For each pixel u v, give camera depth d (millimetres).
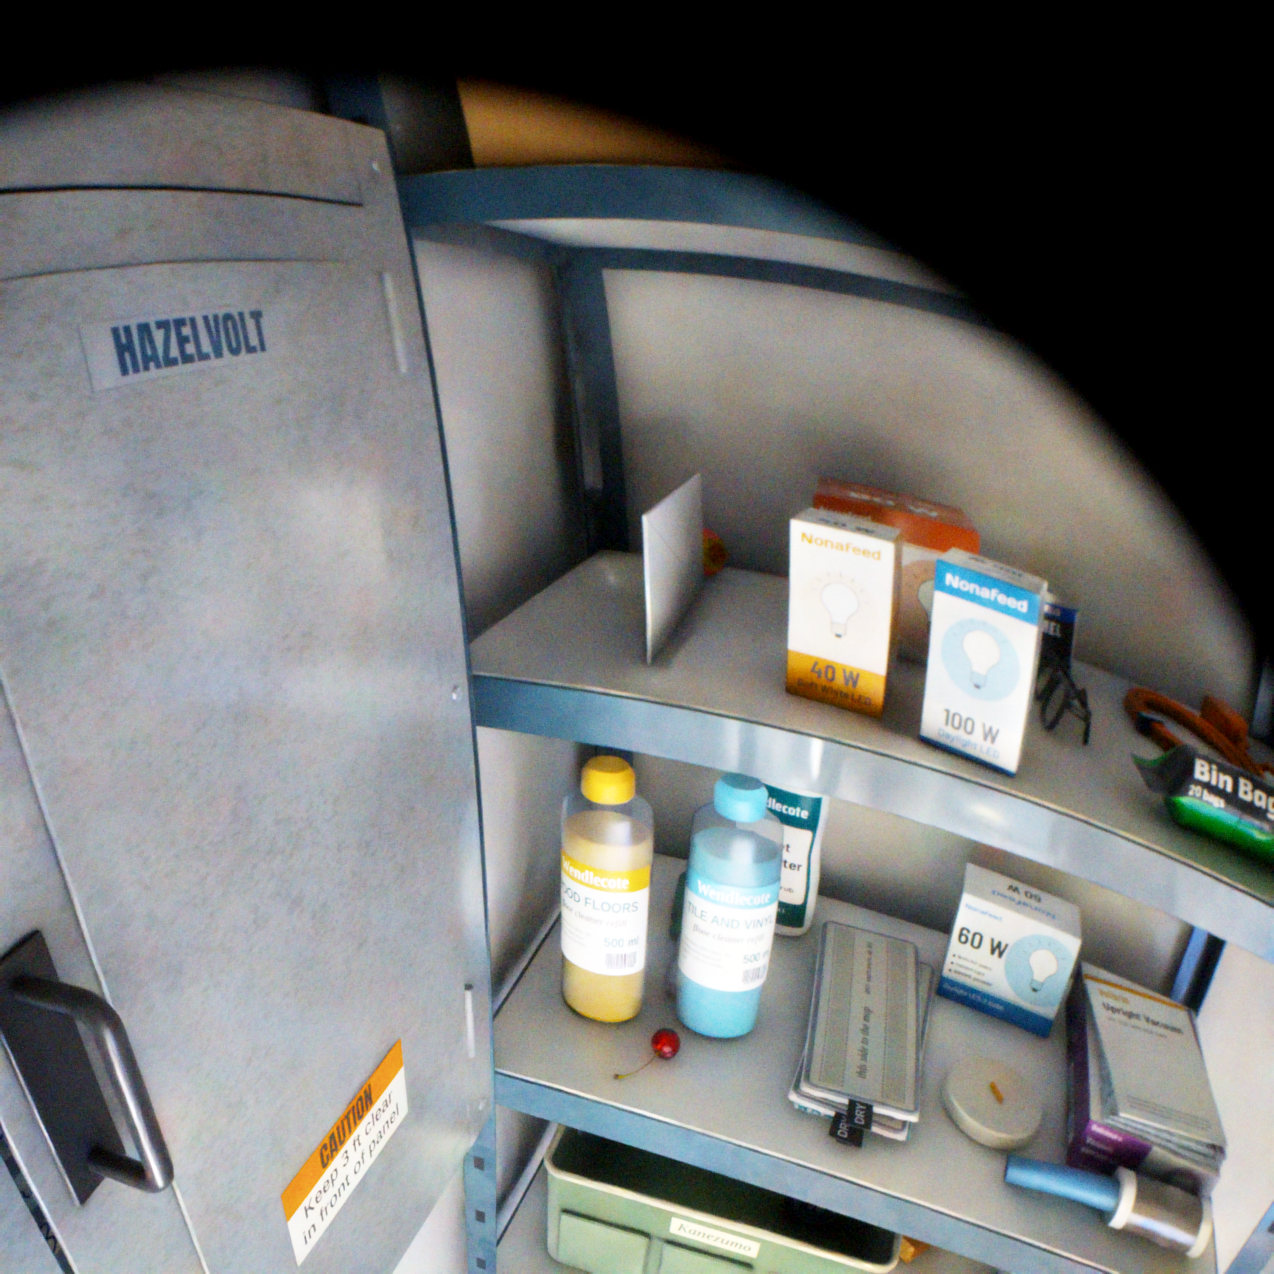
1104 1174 610
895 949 799
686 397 628
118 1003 299
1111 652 549
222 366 230
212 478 249
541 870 933
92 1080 299
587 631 601
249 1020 365
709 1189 1072
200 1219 377
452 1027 550
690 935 737
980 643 382
